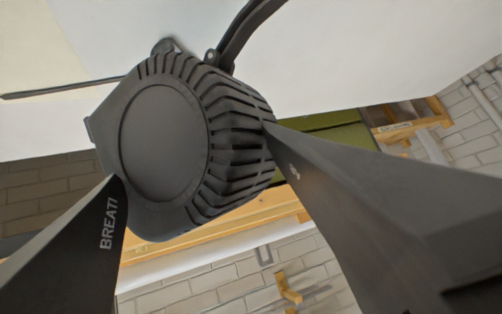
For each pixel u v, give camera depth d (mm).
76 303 66
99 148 109
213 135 79
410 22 331
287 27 272
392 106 1670
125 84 98
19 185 1001
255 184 100
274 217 554
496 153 1183
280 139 75
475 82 1177
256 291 1045
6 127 290
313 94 450
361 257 54
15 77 230
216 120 78
